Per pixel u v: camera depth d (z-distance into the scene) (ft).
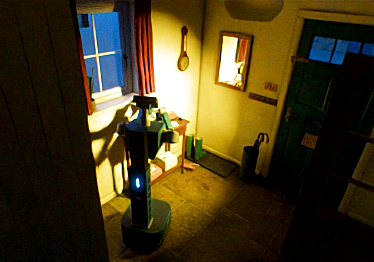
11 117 3.771
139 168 7.155
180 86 11.428
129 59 9.369
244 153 11.152
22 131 3.953
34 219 4.617
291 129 10.400
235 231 9.230
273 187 11.387
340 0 7.966
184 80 11.507
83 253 5.882
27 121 3.961
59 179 4.743
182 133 10.753
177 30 10.107
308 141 9.870
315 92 9.364
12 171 4.036
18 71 3.640
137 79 9.622
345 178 4.678
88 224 5.699
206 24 11.127
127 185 10.780
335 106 4.366
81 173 5.087
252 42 10.146
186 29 10.335
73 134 4.658
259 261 8.256
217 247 8.627
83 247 5.817
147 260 8.100
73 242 5.531
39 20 3.631
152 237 8.063
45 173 4.485
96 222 5.875
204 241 8.804
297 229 5.702
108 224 9.226
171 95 11.150
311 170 5.029
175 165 11.432
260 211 10.119
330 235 5.220
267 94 10.509
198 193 10.828
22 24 3.489
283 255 6.218
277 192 11.117
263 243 8.850
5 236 4.301
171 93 11.105
